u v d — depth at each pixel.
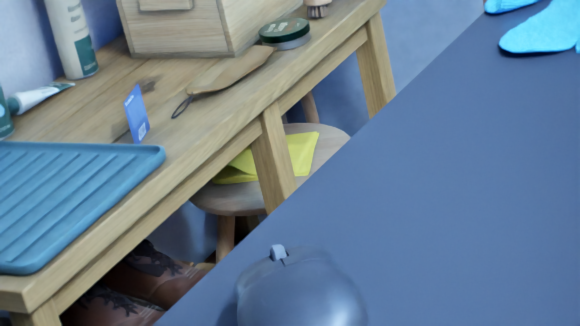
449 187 0.789
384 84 2.103
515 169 0.791
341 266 0.731
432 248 0.728
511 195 0.763
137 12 1.963
